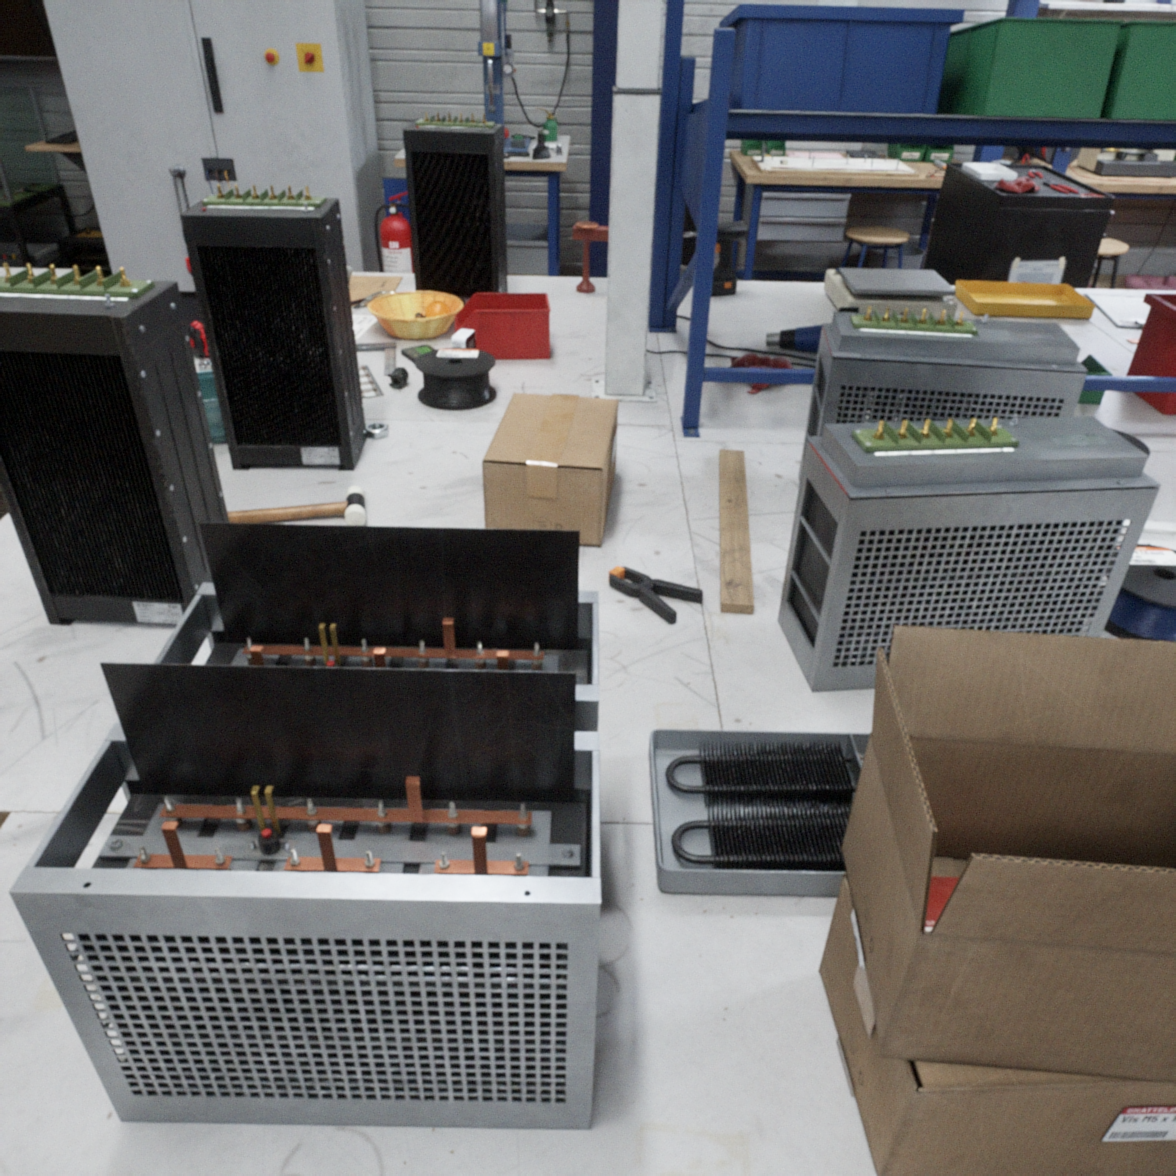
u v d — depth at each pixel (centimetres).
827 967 90.4
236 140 443.1
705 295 185.1
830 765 113.9
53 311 113.1
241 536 89.8
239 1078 79.8
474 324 228.6
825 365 160.1
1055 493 115.9
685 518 169.5
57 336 114.3
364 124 470.7
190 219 156.0
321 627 88.6
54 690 126.7
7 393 119.8
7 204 491.6
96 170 450.8
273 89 431.2
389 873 72.3
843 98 173.5
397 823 76.5
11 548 156.3
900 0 497.2
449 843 74.5
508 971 68.2
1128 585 139.2
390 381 221.0
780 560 158.2
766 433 200.9
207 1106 78.8
